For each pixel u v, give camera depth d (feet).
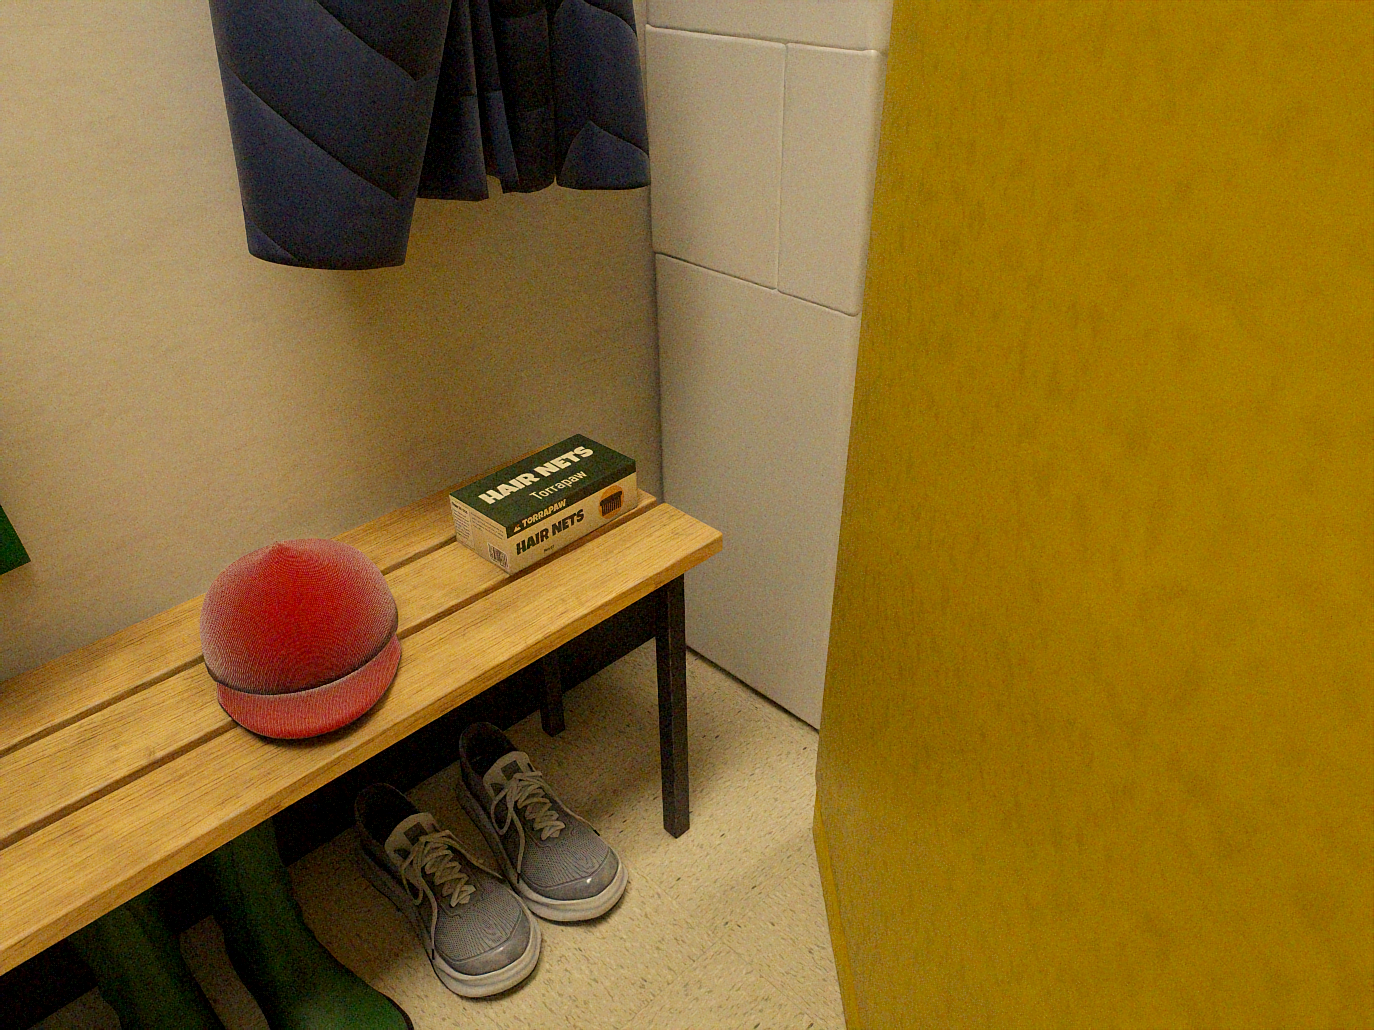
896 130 2.576
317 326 3.366
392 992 3.684
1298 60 0.980
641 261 4.286
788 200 3.562
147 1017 3.173
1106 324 1.403
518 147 3.219
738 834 4.258
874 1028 3.030
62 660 3.055
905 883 2.614
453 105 2.816
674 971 3.735
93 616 3.204
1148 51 1.273
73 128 2.671
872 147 3.263
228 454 3.316
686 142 3.804
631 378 4.512
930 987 2.386
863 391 3.035
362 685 2.879
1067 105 1.522
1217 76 1.119
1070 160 1.514
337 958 3.803
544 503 3.390
